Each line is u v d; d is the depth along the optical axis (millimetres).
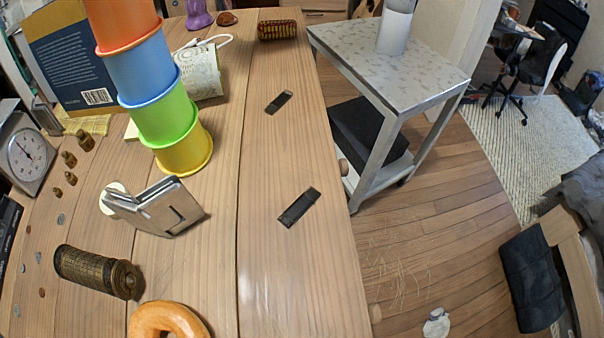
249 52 558
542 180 1031
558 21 1657
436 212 978
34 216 186
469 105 1590
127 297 150
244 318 179
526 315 401
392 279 760
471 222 912
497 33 2465
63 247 150
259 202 290
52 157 275
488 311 547
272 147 357
